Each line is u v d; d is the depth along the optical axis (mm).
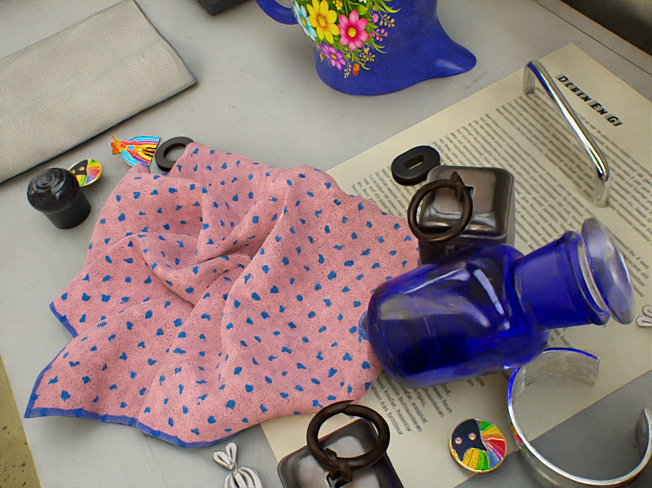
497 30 507
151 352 394
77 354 382
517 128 448
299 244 394
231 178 452
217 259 395
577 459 324
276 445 354
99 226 433
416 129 464
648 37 584
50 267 454
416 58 479
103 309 413
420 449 339
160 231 437
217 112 513
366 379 344
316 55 500
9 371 413
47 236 471
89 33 588
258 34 559
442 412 348
